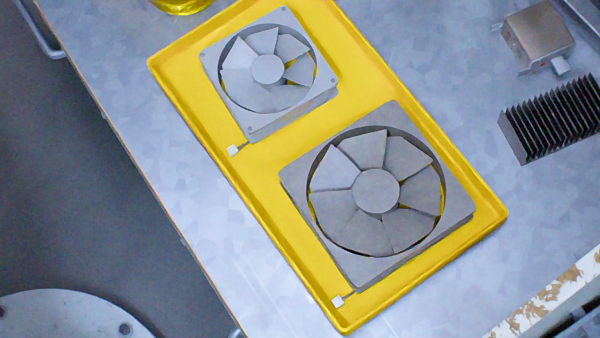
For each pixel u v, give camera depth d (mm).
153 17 897
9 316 1581
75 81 1775
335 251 779
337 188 811
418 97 852
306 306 794
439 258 798
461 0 882
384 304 769
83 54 888
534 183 818
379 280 792
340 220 800
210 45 850
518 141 804
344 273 795
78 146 1730
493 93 849
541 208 810
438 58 864
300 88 845
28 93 1773
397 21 879
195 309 1615
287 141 842
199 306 1616
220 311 1611
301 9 886
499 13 875
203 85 866
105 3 905
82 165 1717
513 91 848
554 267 792
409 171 803
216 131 850
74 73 1781
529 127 812
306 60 853
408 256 787
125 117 863
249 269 808
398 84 837
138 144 854
